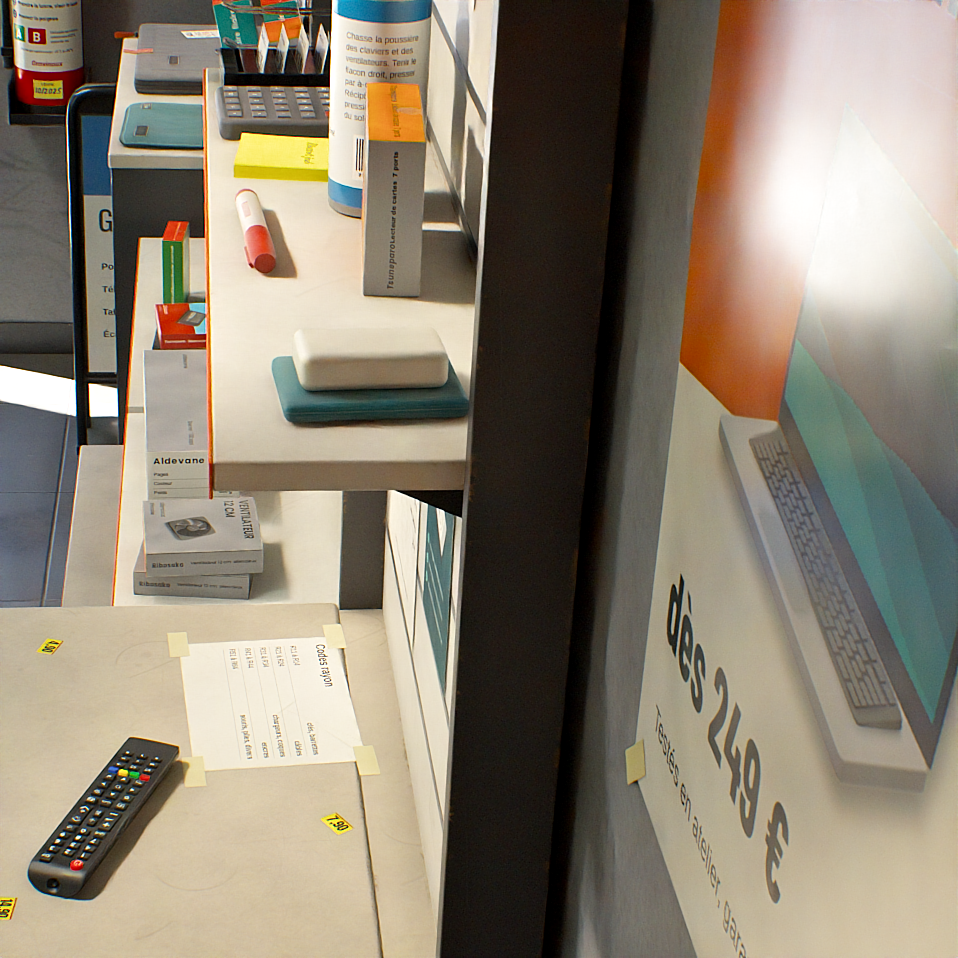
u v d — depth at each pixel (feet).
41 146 14.781
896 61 1.895
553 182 3.046
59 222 15.065
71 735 5.622
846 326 2.032
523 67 2.958
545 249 3.094
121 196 10.457
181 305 9.138
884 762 1.938
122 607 6.281
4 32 14.024
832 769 2.099
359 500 6.174
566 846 3.703
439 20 4.750
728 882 2.532
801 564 2.196
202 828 5.265
